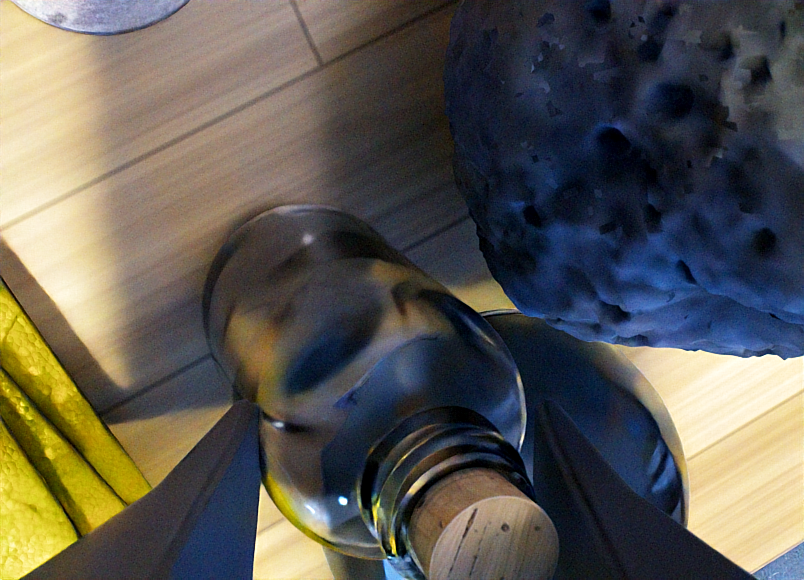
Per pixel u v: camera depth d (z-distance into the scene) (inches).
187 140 7.52
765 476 10.01
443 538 4.34
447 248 8.36
